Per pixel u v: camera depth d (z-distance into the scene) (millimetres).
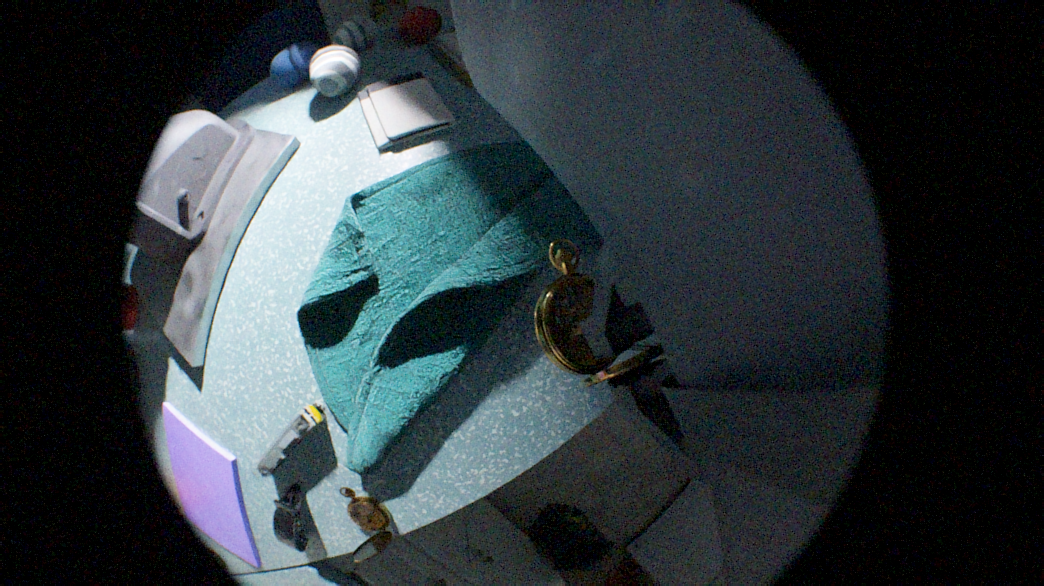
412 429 168
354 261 155
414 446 166
